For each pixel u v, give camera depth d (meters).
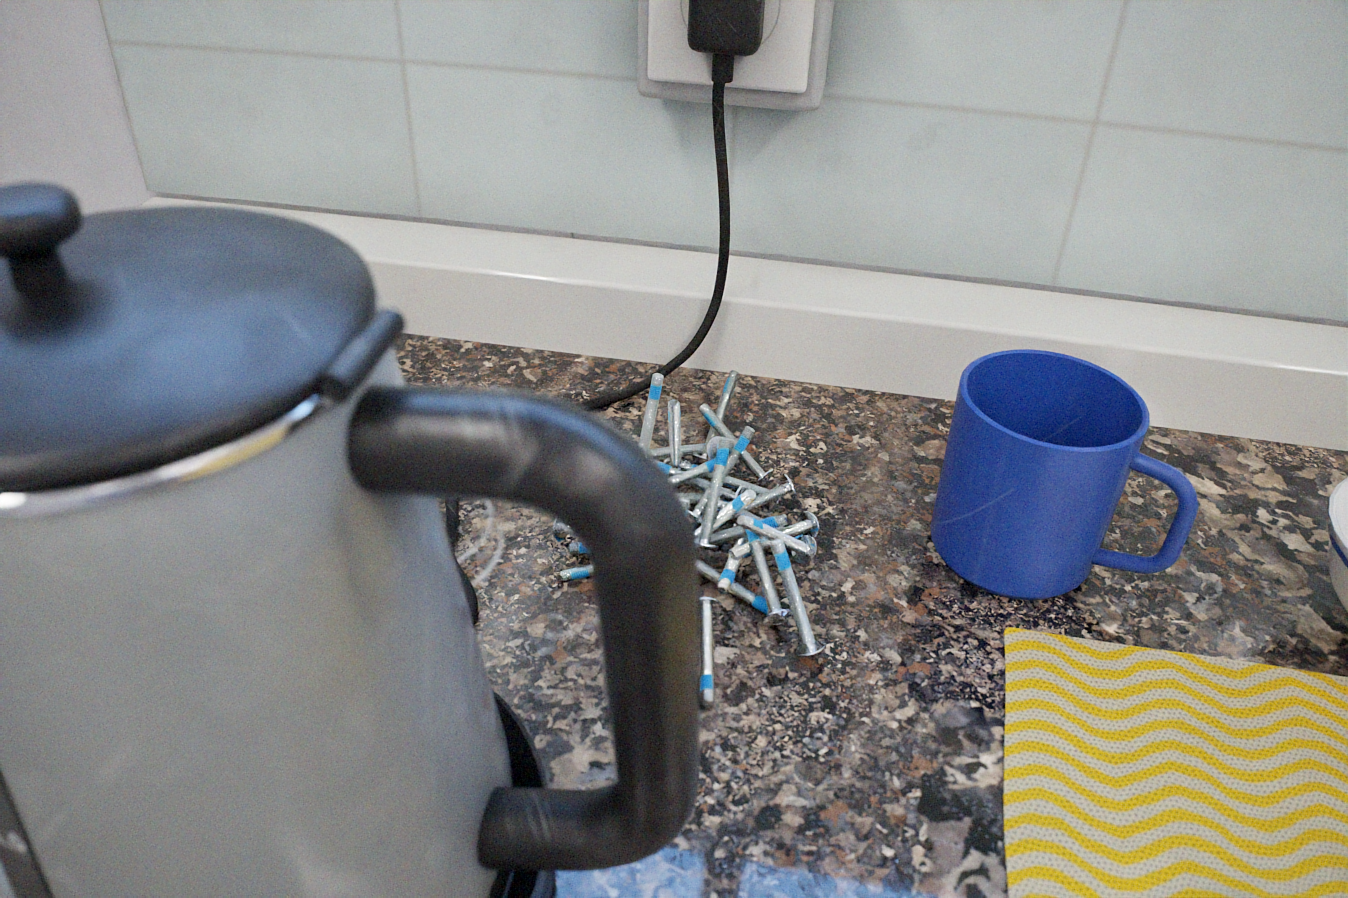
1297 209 0.555
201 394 0.187
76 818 0.211
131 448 0.177
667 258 0.631
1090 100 0.543
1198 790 0.381
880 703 0.414
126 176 0.689
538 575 0.469
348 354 0.203
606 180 0.622
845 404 0.595
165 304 0.207
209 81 0.630
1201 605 0.466
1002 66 0.542
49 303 0.205
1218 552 0.497
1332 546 0.431
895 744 0.398
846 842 0.362
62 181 0.700
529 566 0.474
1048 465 0.417
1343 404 0.557
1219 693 0.421
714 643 0.439
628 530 0.211
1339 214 0.552
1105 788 0.381
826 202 0.604
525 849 0.288
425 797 0.262
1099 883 0.348
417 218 0.667
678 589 0.222
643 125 0.597
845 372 0.605
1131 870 0.353
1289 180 0.547
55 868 0.221
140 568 0.187
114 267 0.219
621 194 0.625
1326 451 0.572
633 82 0.584
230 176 0.667
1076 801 0.376
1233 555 0.495
